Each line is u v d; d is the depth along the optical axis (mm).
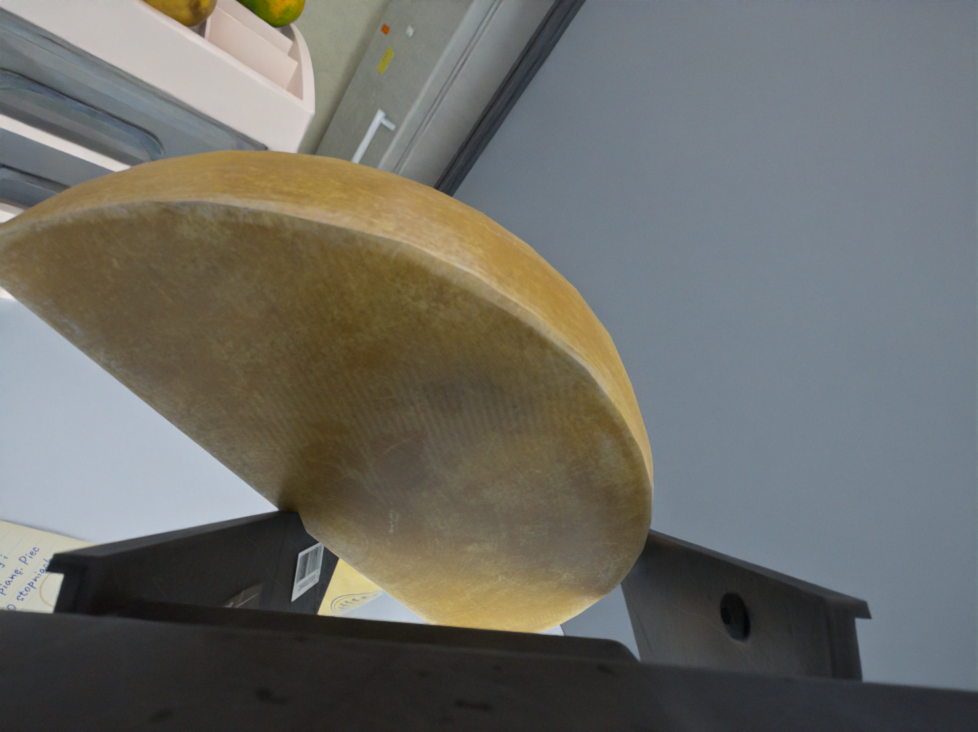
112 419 335
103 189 50
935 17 356
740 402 398
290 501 79
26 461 282
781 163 416
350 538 86
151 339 58
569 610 104
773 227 410
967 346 305
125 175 53
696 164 478
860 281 355
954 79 340
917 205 340
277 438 69
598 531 82
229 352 59
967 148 326
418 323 55
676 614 77
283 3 371
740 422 395
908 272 335
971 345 304
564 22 671
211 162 54
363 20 1665
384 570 93
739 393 401
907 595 300
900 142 355
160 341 58
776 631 51
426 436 67
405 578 96
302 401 64
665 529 421
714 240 447
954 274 317
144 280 53
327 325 56
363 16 1656
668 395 447
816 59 414
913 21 366
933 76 349
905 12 372
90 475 299
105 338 59
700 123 485
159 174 51
